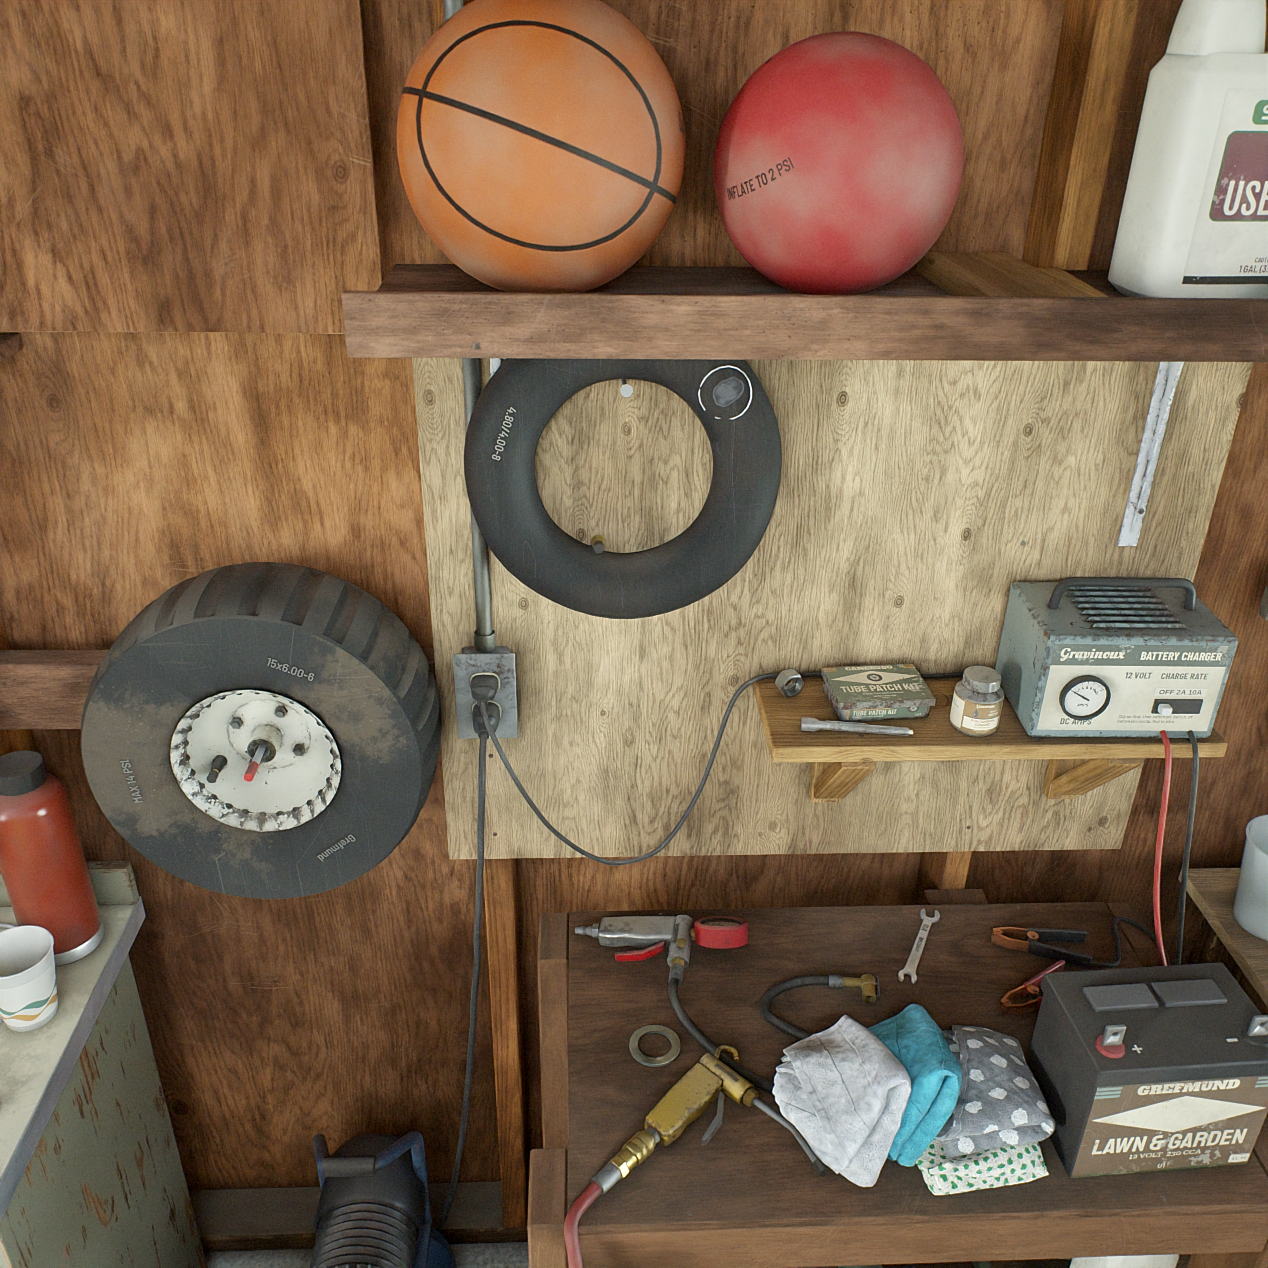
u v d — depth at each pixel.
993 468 1.262
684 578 1.205
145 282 1.132
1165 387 1.222
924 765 1.446
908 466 1.256
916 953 1.428
